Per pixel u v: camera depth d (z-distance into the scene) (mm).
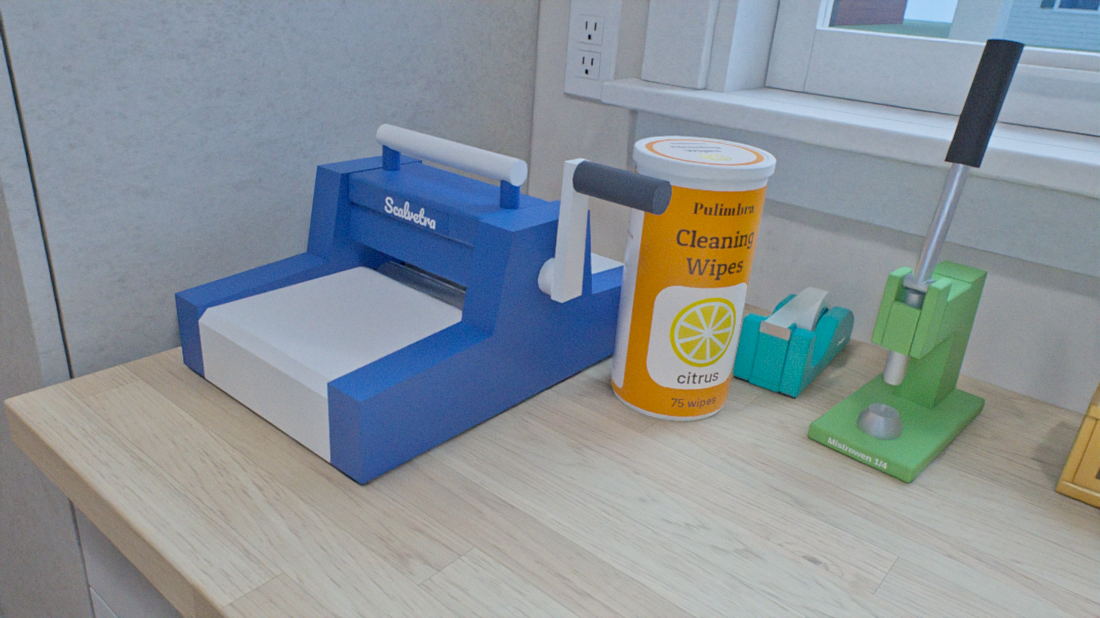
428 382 536
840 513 532
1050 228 655
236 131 697
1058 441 641
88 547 657
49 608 876
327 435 529
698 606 444
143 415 581
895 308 564
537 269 591
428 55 835
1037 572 493
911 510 541
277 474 527
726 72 814
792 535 507
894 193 726
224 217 713
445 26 841
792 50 850
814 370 692
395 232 653
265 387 567
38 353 632
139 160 642
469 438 582
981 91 521
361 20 760
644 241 585
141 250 666
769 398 671
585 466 560
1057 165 602
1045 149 629
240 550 459
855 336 800
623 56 887
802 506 536
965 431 644
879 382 682
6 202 582
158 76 633
